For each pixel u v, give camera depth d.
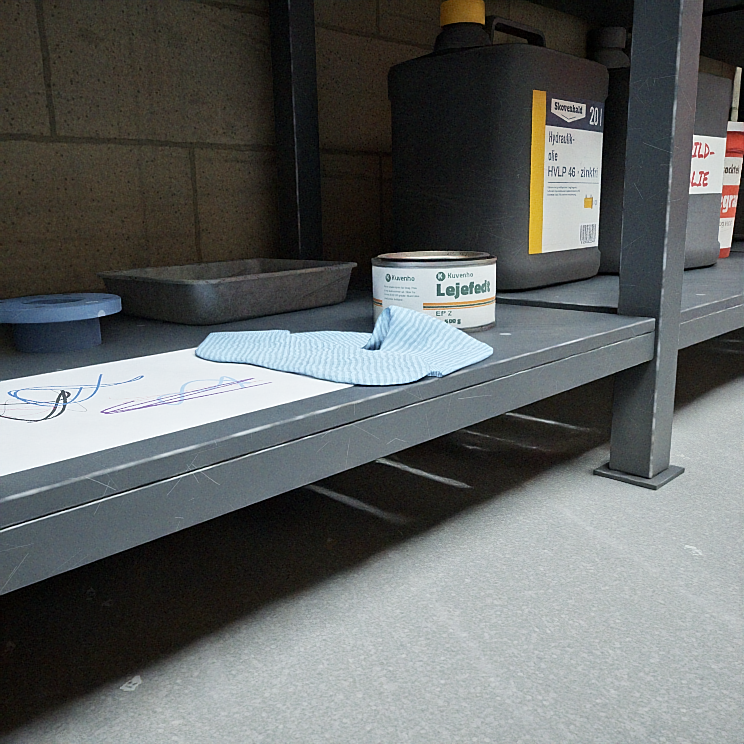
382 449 0.491
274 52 1.110
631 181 0.759
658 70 0.721
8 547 0.325
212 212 1.125
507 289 0.999
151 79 1.026
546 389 0.630
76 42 0.947
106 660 0.512
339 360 0.556
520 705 0.457
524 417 1.066
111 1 0.971
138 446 0.386
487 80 0.945
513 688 0.473
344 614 0.563
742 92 2.426
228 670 0.498
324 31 1.227
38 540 0.334
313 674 0.492
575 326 0.723
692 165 1.193
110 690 0.480
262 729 0.441
